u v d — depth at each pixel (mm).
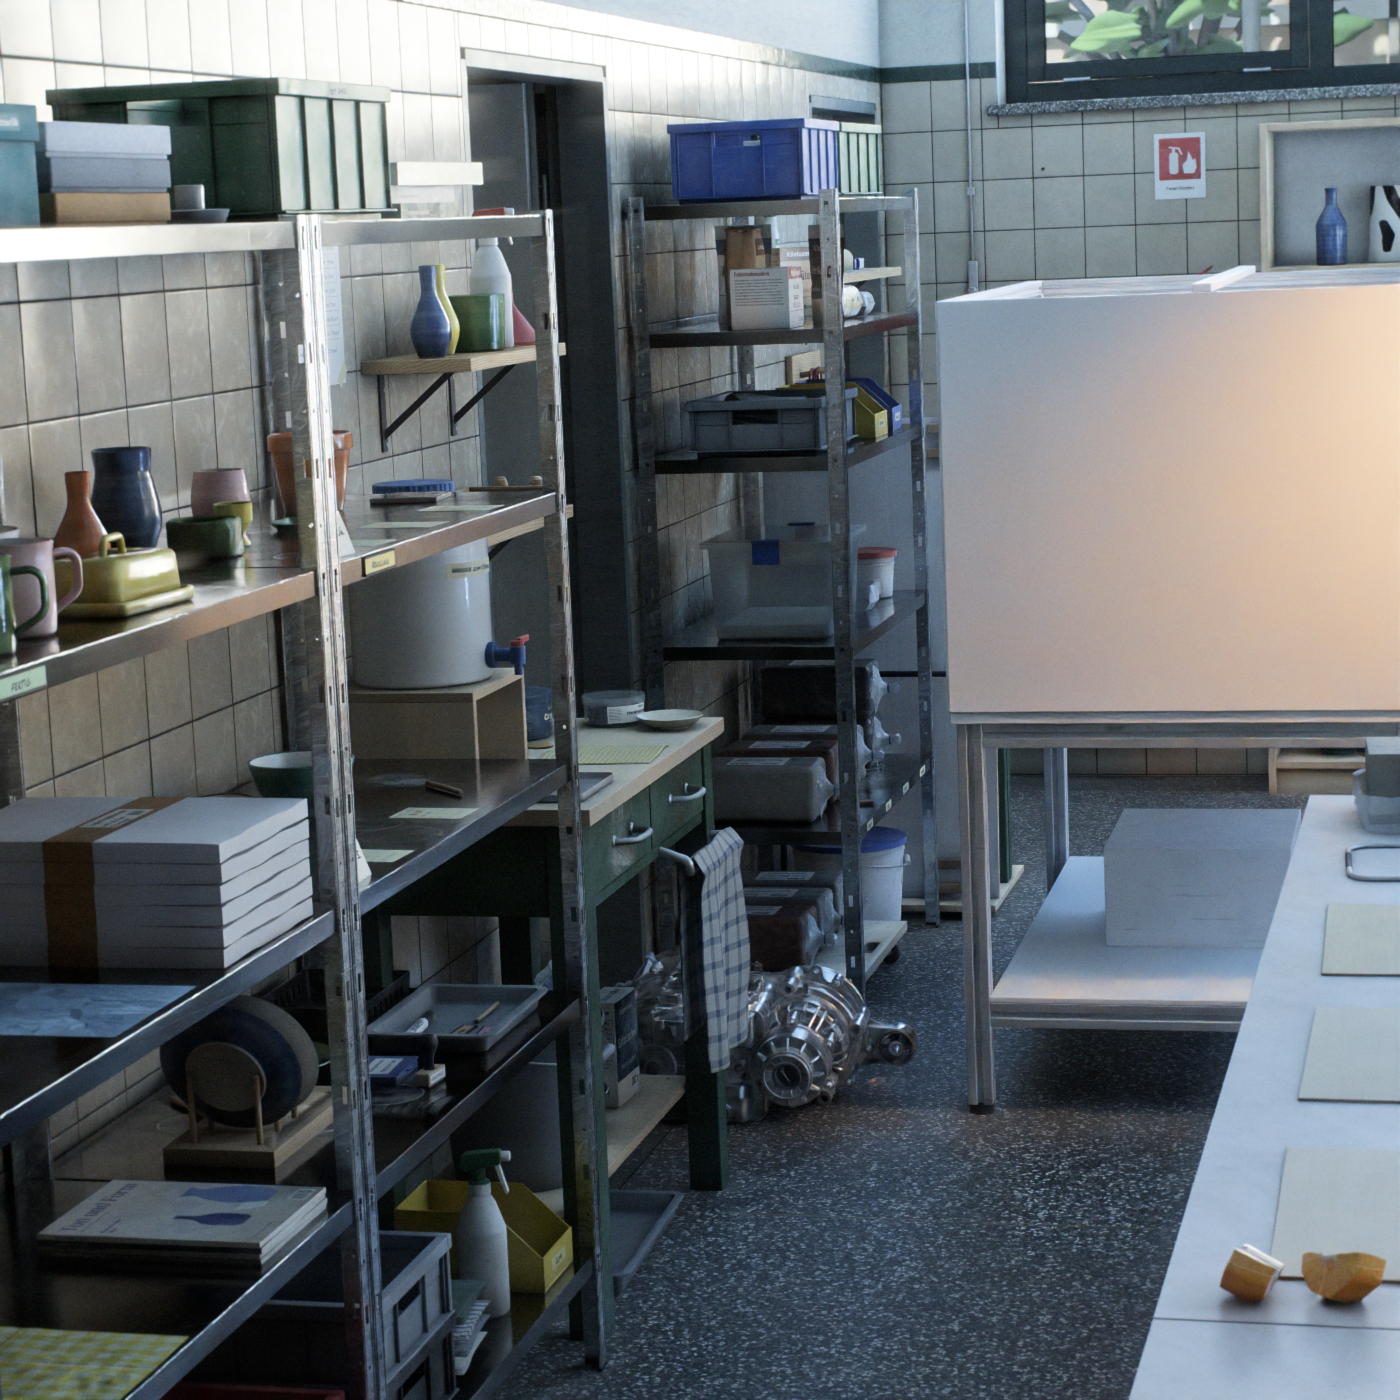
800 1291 5237
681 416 7280
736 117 7824
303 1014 4608
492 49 5916
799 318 6887
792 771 6970
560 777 4724
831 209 6671
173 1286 3559
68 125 3236
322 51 5056
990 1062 6192
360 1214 3870
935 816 7828
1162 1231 5466
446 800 4489
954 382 5990
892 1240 5477
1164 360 5895
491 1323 4589
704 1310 5165
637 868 5263
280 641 4868
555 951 4955
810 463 6768
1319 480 5864
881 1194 5736
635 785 5146
